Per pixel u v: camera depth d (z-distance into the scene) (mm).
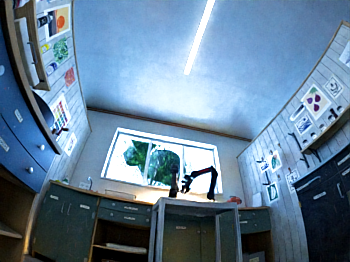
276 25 1494
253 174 2325
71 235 1010
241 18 1520
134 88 2469
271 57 1887
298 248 1082
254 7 1370
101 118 2689
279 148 1867
